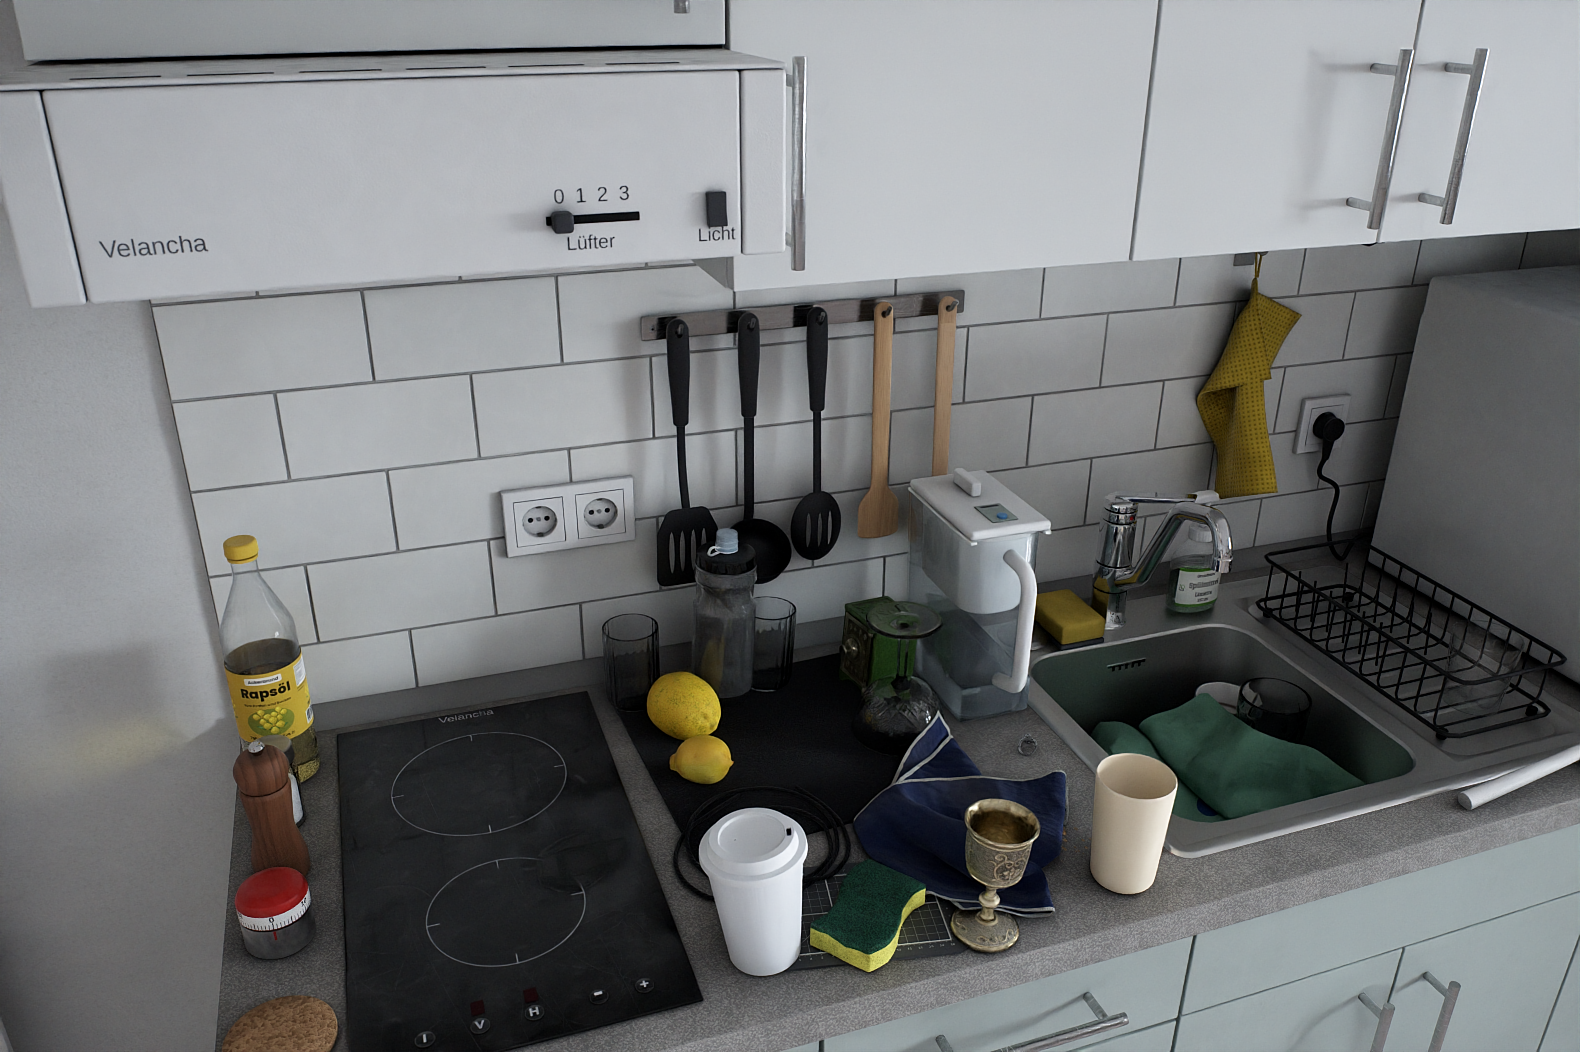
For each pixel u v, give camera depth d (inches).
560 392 54.45
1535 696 59.15
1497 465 62.15
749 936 41.66
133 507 50.62
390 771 53.02
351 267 31.97
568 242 33.58
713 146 33.87
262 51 34.35
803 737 55.66
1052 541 67.04
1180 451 67.55
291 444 51.42
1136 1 42.53
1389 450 72.88
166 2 33.11
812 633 63.55
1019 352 61.56
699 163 33.93
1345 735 58.82
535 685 59.15
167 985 60.06
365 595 55.15
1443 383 64.66
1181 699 66.62
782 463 59.58
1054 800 50.67
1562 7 48.70
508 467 55.02
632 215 33.86
